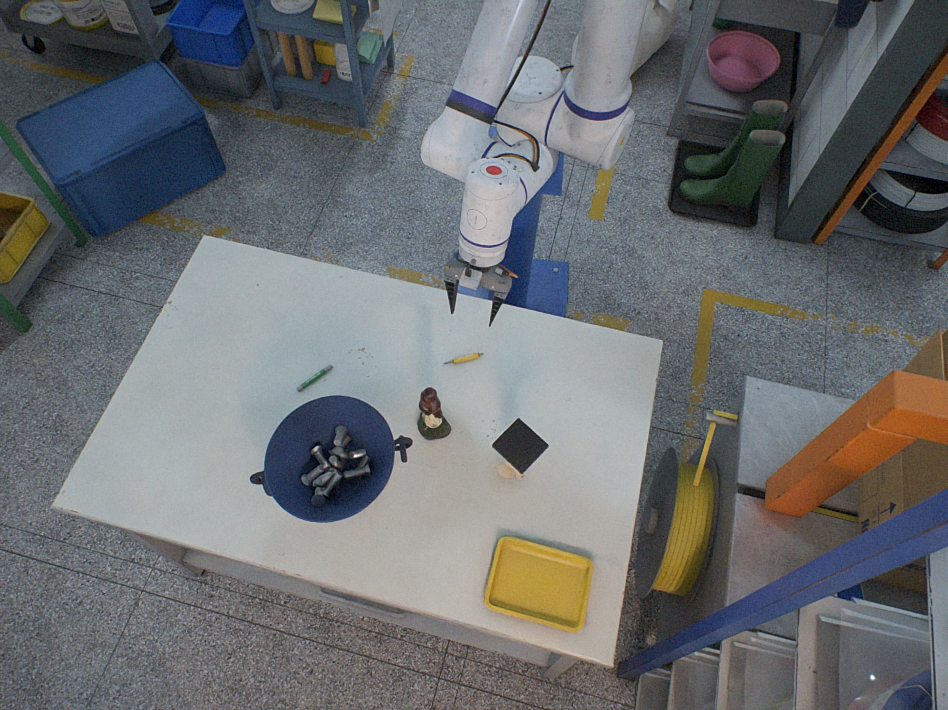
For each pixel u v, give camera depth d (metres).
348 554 1.468
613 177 3.009
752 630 1.448
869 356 2.606
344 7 2.627
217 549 1.470
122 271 2.748
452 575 1.450
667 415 2.483
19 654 2.090
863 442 1.205
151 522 1.495
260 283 1.789
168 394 1.638
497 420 1.616
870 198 2.705
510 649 1.925
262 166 3.016
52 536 2.256
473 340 1.716
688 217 2.910
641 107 3.213
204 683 2.058
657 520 1.863
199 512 1.506
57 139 2.643
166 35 3.146
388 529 1.494
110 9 3.022
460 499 1.527
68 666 2.076
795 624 1.441
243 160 3.031
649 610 2.170
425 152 1.449
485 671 2.082
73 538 2.254
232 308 1.752
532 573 1.451
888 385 1.124
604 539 1.489
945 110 2.345
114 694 2.042
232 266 1.813
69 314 2.652
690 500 1.751
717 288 2.743
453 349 1.704
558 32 3.454
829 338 2.641
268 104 3.194
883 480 1.479
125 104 2.735
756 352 2.609
